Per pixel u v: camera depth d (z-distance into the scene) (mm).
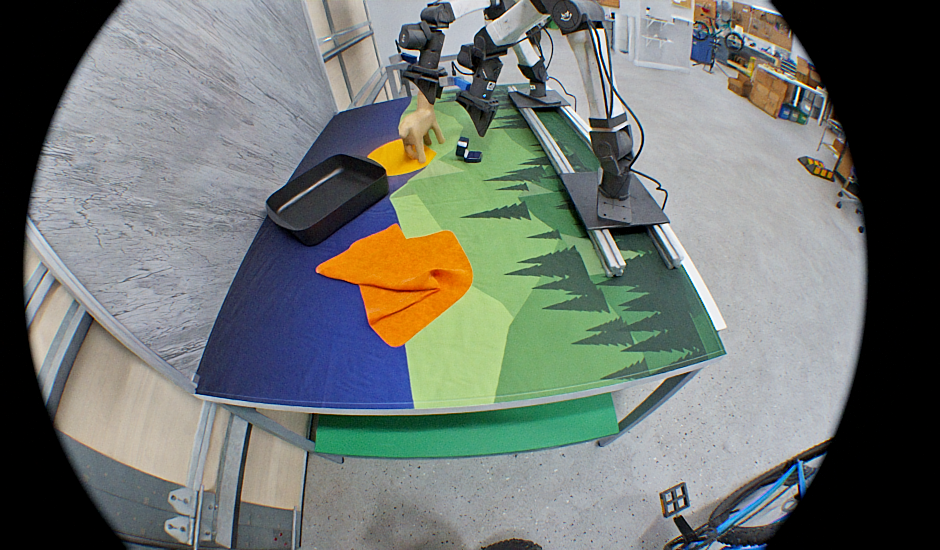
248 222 753
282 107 917
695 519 618
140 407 413
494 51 617
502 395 419
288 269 663
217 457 599
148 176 409
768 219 1428
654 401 562
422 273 547
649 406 584
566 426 792
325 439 860
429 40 693
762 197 1579
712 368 971
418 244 637
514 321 496
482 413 864
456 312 525
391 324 525
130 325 358
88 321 293
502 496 864
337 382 467
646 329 440
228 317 594
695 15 4398
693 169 1881
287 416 979
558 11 402
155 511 333
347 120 1274
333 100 1333
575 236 598
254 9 660
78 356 286
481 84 688
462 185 767
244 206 736
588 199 612
